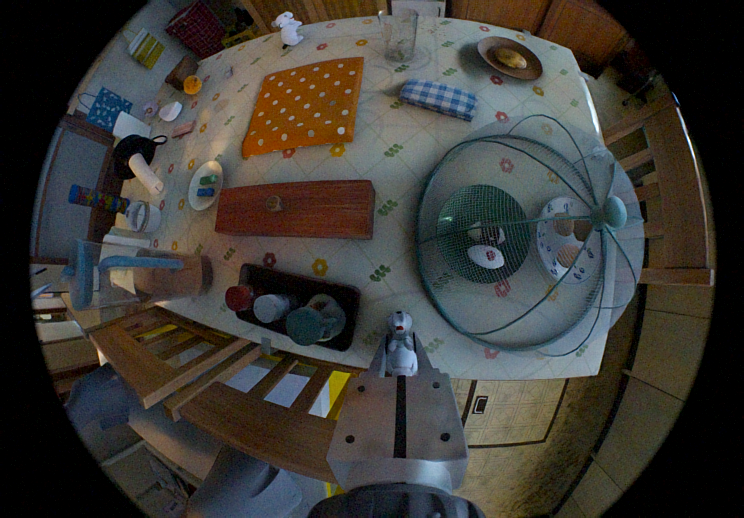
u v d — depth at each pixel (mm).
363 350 324
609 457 576
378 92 339
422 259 313
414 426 124
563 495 758
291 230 298
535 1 555
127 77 709
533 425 872
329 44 362
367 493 69
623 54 612
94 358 1310
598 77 832
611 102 845
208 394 285
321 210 294
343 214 289
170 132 421
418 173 324
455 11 826
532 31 779
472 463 907
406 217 324
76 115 459
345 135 325
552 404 864
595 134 278
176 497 633
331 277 335
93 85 480
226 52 414
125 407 446
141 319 487
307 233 297
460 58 321
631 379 681
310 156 350
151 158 421
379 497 67
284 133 337
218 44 1106
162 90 458
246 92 384
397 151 330
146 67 818
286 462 203
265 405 299
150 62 806
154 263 210
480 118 313
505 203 292
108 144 798
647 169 796
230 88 394
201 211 380
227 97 392
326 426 278
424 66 330
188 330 516
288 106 357
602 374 820
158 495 602
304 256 343
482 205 303
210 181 360
